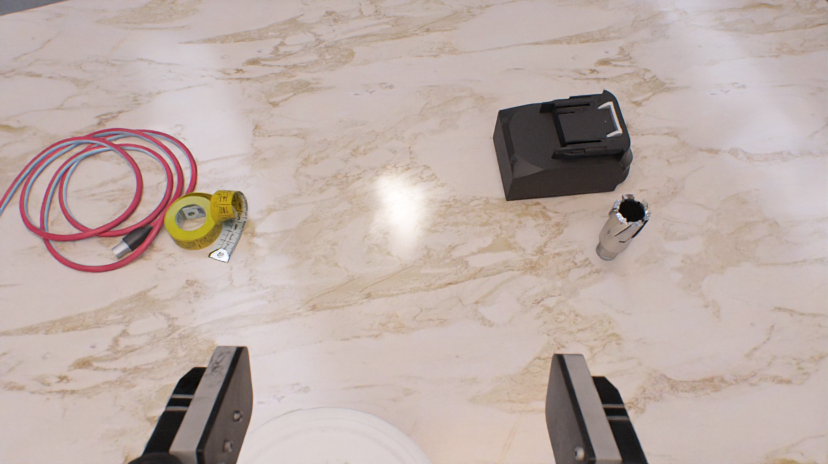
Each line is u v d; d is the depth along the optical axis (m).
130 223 0.594
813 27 0.736
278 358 0.541
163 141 0.636
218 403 0.142
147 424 0.513
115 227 0.591
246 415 0.165
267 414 0.520
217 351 0.158
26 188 0.600
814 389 0.544
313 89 0.671
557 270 0.586
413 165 0.633
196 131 0.643
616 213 0.532
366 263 0.583
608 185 0.612
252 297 0.565
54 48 0.685
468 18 0.725
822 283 0.589
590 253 0.595
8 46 0.684
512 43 0.710
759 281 0.588
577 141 0.575
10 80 0.664
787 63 0.710
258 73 0.679
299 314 0.559
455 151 0.642
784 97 0.687
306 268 0.579
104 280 0.567
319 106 0.662
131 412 0.517
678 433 0.524
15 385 0.524
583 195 0.624
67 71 0.671
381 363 0.542
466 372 0.541
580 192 0.618
